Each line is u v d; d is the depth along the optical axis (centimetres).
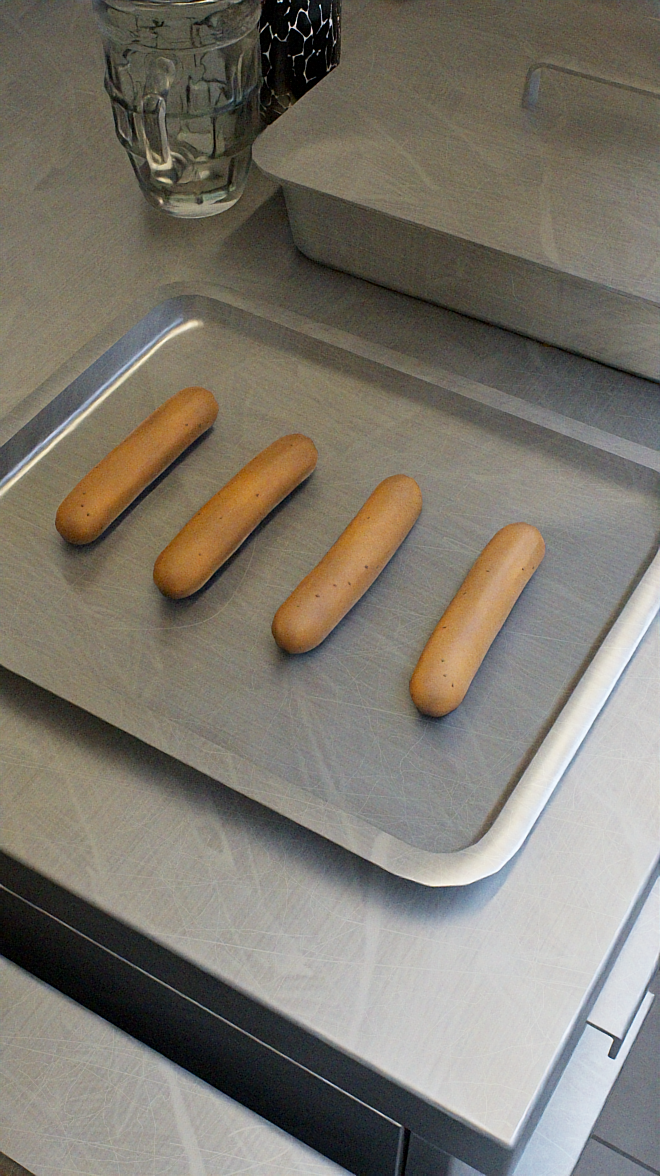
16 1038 50.4
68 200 83.3
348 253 76.5
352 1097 51.8
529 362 73.5
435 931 51.9
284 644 59.1
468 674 57.5
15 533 65.1
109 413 70.7
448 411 69.8
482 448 69.0
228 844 54.3
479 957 51.2
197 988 52.8
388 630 61.3
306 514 66.0
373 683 59.4
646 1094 138.0
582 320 71.1
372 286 77.8
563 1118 92.9
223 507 62.9
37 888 55.0
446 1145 49.7
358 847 52.0
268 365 73.1
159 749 55.1
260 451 68.8
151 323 73.5
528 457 68.4
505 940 51.6
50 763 56.8
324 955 51.2
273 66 83.4
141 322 72.8
